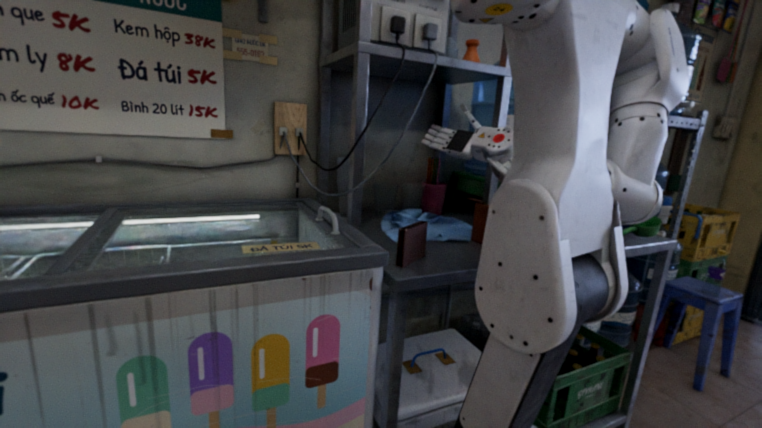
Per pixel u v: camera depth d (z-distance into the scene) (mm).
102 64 934
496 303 585
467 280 842
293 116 1158
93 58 924
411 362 1096
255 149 1147
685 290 1779
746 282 2496
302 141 1157
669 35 620
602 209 594
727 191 2549
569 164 525
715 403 1647
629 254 1118
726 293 1759
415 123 1376
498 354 656
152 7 953
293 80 1150
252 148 1143
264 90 1120
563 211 521
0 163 896
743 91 2388
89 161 971
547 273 511
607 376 1304
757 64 2385
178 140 1050
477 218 1040
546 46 518
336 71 1203
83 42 909
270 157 1173
